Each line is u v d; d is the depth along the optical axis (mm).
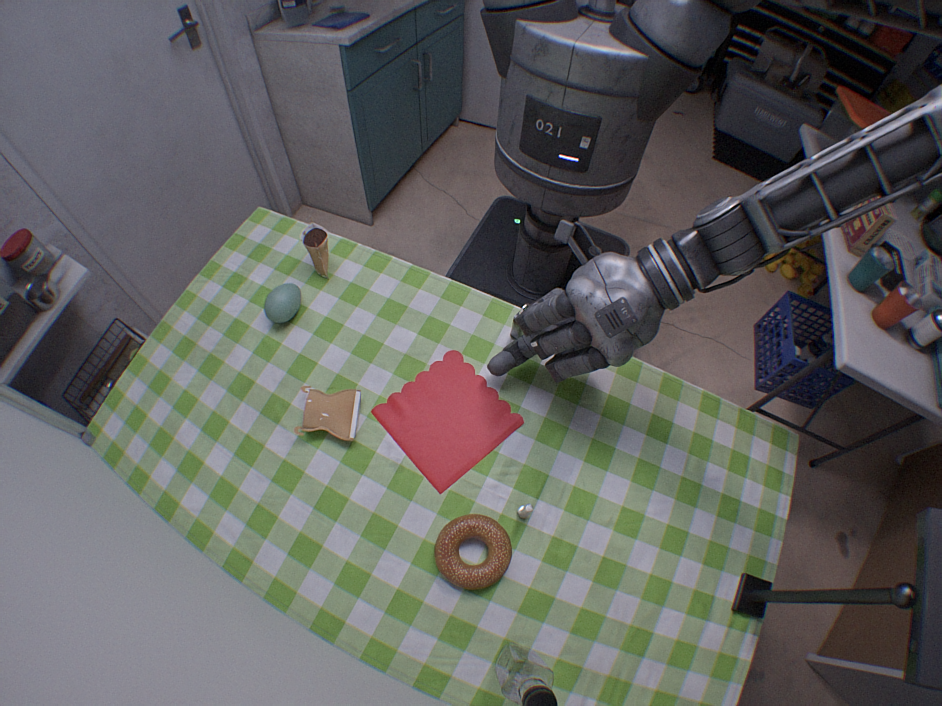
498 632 501
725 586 525
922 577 246
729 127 2390
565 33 608
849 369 785
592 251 1463
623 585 533
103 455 575
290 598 506
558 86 670
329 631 489
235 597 442
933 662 200
